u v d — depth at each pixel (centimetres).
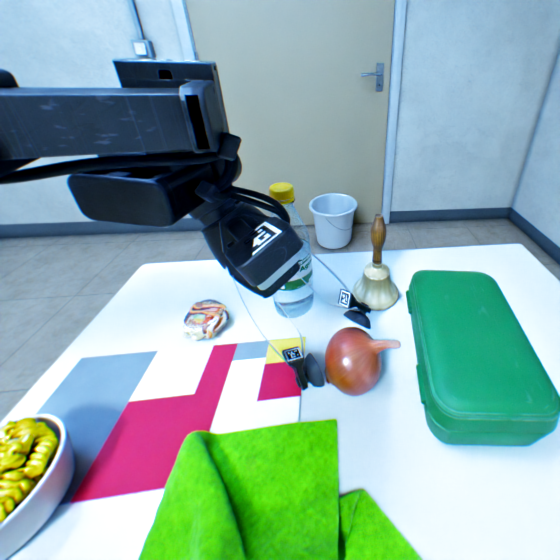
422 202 203.1
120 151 14.7
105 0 129.0
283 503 25.3
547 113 177.6
